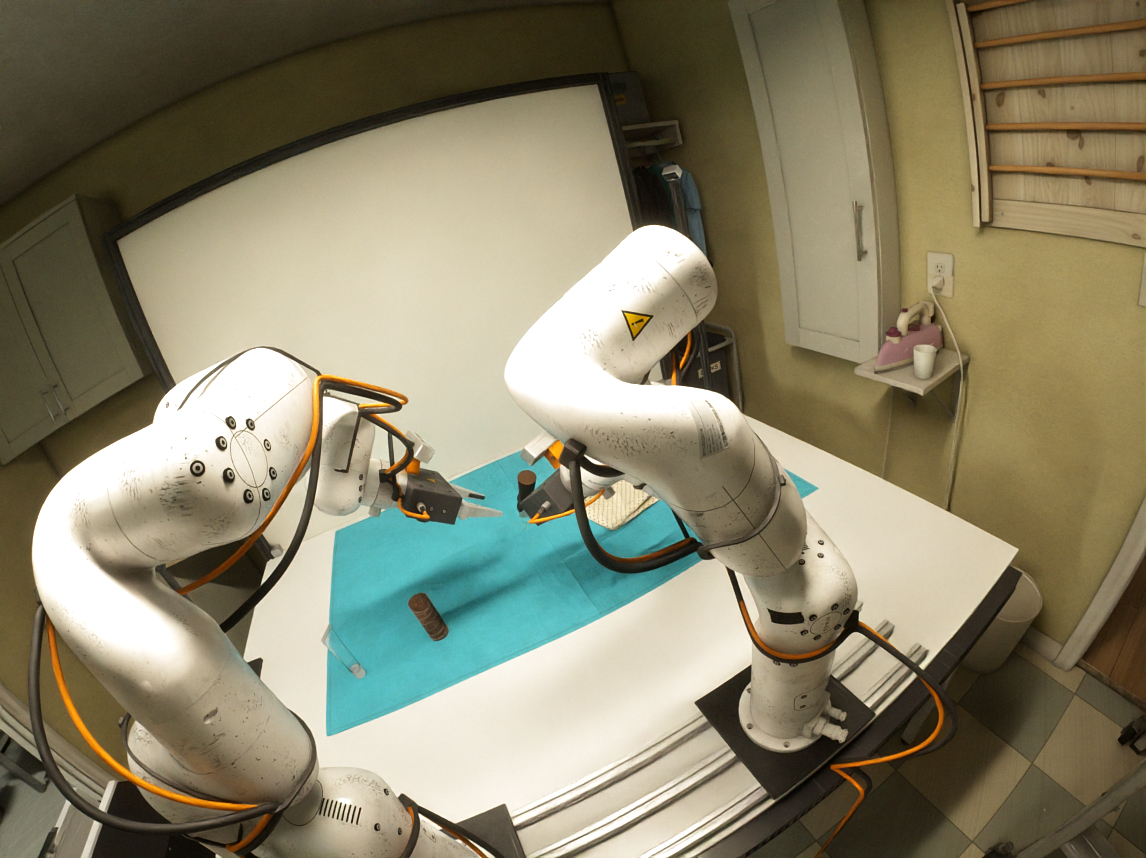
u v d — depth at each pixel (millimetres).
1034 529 956
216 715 196
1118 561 693
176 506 187
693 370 1955
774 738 485
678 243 294
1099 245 577
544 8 1535
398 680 754
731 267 1845
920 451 1307
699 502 300
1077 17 378
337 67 1346
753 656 455
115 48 663
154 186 1216
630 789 508
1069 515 836
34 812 982
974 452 1106
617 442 277
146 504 184
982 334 962
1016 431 950
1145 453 599
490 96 1037
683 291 299
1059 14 404
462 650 793
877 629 581
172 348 952
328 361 1150
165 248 862
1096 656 849
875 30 802
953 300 1010
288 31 1080
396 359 1226
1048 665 927
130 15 589
